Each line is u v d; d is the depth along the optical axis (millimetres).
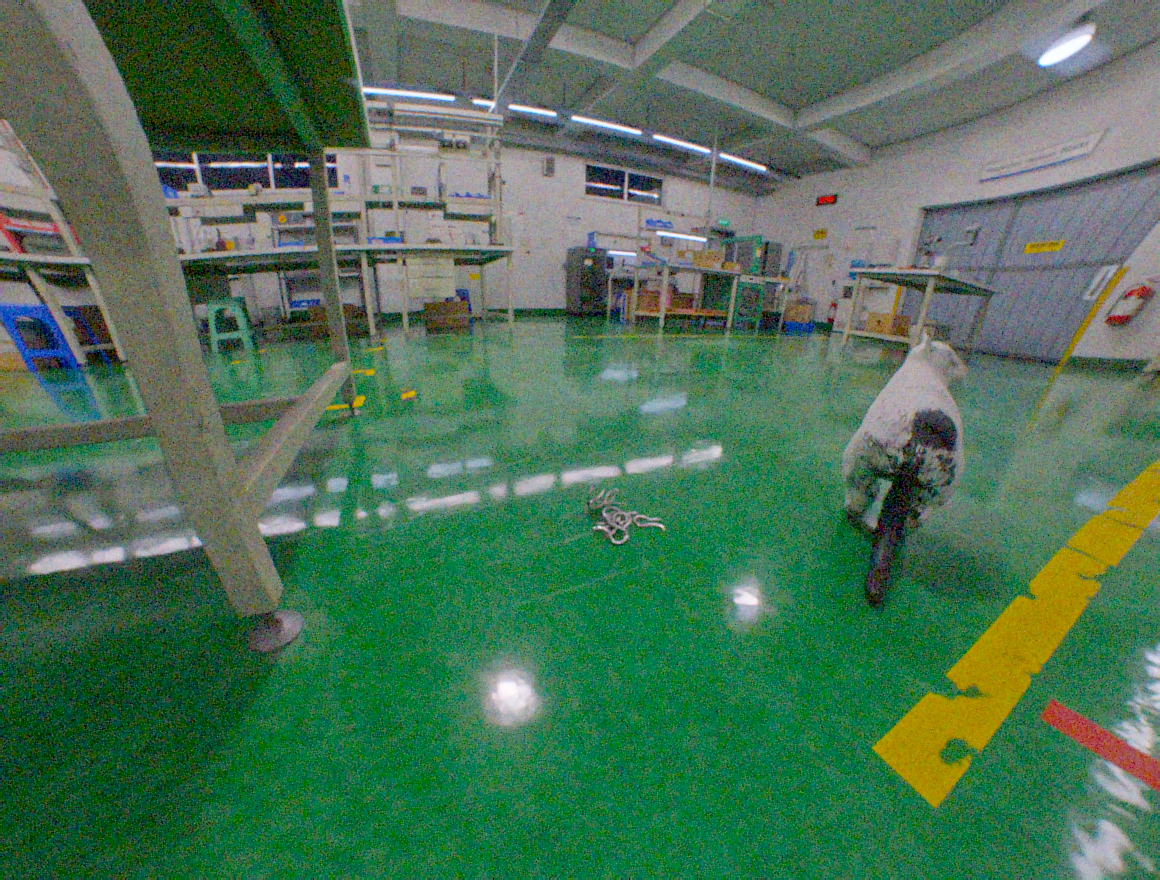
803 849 204
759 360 2306
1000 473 768
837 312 6545
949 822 211
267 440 442
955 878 189
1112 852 204
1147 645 338
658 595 441
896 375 615
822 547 523
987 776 234
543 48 3017
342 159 4951
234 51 475
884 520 474
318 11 417
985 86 3740
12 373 2102
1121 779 236
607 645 374
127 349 215
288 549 497
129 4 412
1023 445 964
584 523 585
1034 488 693
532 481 714
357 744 268
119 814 206
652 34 3352
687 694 321
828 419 1139
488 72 4166
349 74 559
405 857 201
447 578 462
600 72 3841
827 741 270
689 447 888
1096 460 858
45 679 284
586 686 331
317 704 296
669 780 253
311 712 288
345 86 595
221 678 304
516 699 317
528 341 2909
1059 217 3974
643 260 4991
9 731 249
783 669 340
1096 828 212
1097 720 270
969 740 256
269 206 2947
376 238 2898
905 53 3340
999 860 196
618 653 365
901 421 458
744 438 954
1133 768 242
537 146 5942
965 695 293
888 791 230
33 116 165
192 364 248
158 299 213
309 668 329
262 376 1707
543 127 5844
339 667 334
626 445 893
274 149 757
